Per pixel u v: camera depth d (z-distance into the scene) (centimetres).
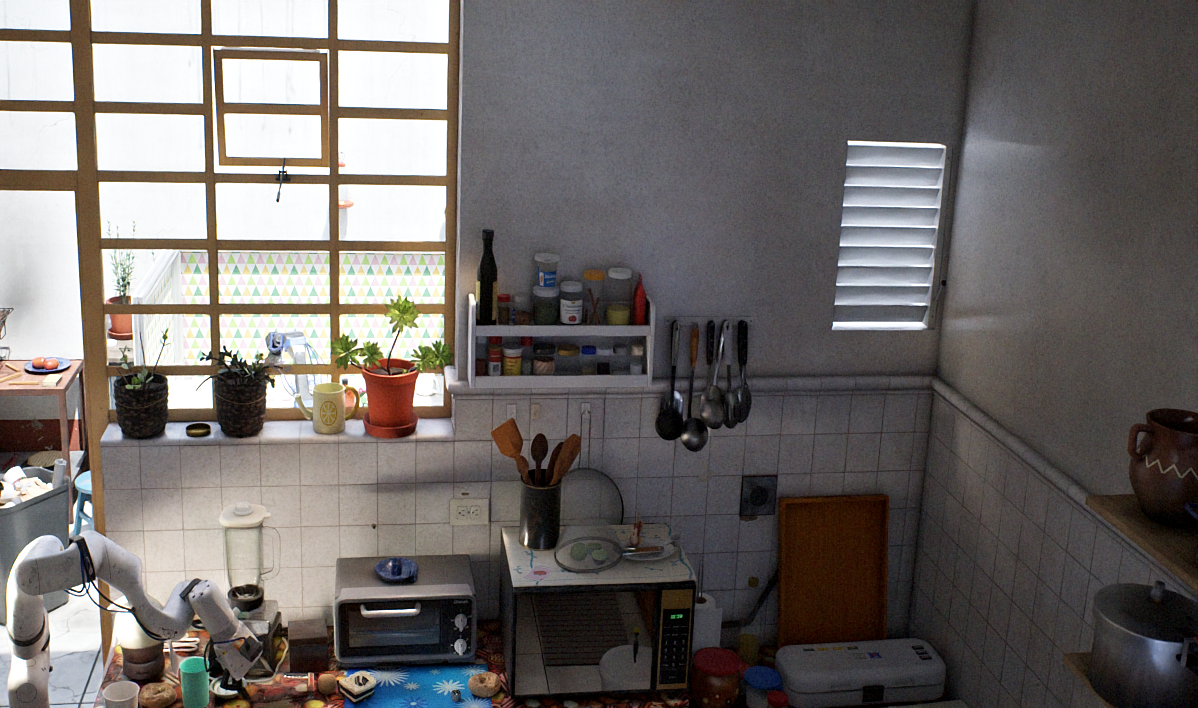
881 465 385.9
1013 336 336.6
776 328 369.4
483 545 367.9
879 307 375.4
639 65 343.4
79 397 656.7
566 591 324.4
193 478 347.1
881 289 374.3
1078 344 305.4
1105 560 292.8
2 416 651.5
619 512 367.7
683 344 365.2
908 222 372.9
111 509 344.9
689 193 354.7
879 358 377.9
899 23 354.1
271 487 351.9
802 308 369.4
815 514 383.4
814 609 384.6
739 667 352.4
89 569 296.8
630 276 349.3
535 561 337.7
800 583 383.4
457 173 353.0
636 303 350.6
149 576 351.4
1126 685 245.3
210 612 306.4
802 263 366.0
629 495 372.7
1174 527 244.8
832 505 384.3
